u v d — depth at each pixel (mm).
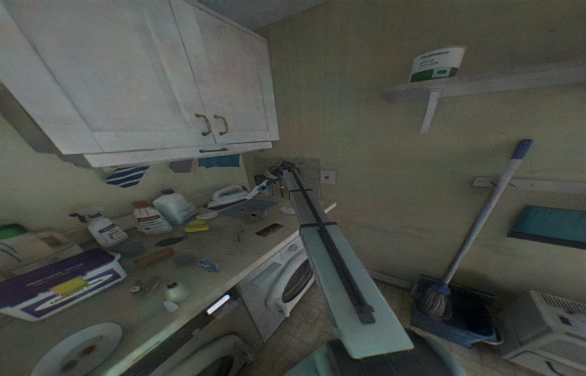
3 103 435
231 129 782
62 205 674
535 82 465
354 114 791
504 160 643
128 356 348
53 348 349
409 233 978
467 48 547
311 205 537
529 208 637
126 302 463
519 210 700
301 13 689
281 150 1083
